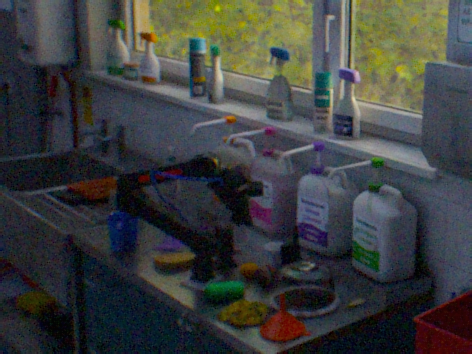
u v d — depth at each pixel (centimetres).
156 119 339.6
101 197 302.8
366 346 214.6
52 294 281.8
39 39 372.0
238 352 202.1
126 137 362.3
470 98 195.2
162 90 333.2
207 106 303.2
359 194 250.7
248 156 272.7
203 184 315.4
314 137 258.5
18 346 322.4
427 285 230.7
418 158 235.7
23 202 294.0
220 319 205.3
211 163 218.8
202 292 222.4
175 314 224.0
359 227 227.2
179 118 325.4
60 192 310.7
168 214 223.2
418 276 229.5
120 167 349.6
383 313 217.4
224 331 201.0
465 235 220.5
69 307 359.9
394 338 223.1
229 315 206.3
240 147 278.0
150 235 265.9
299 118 287.9
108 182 314.4
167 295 220.7
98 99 378.0
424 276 229.7
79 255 269.4
